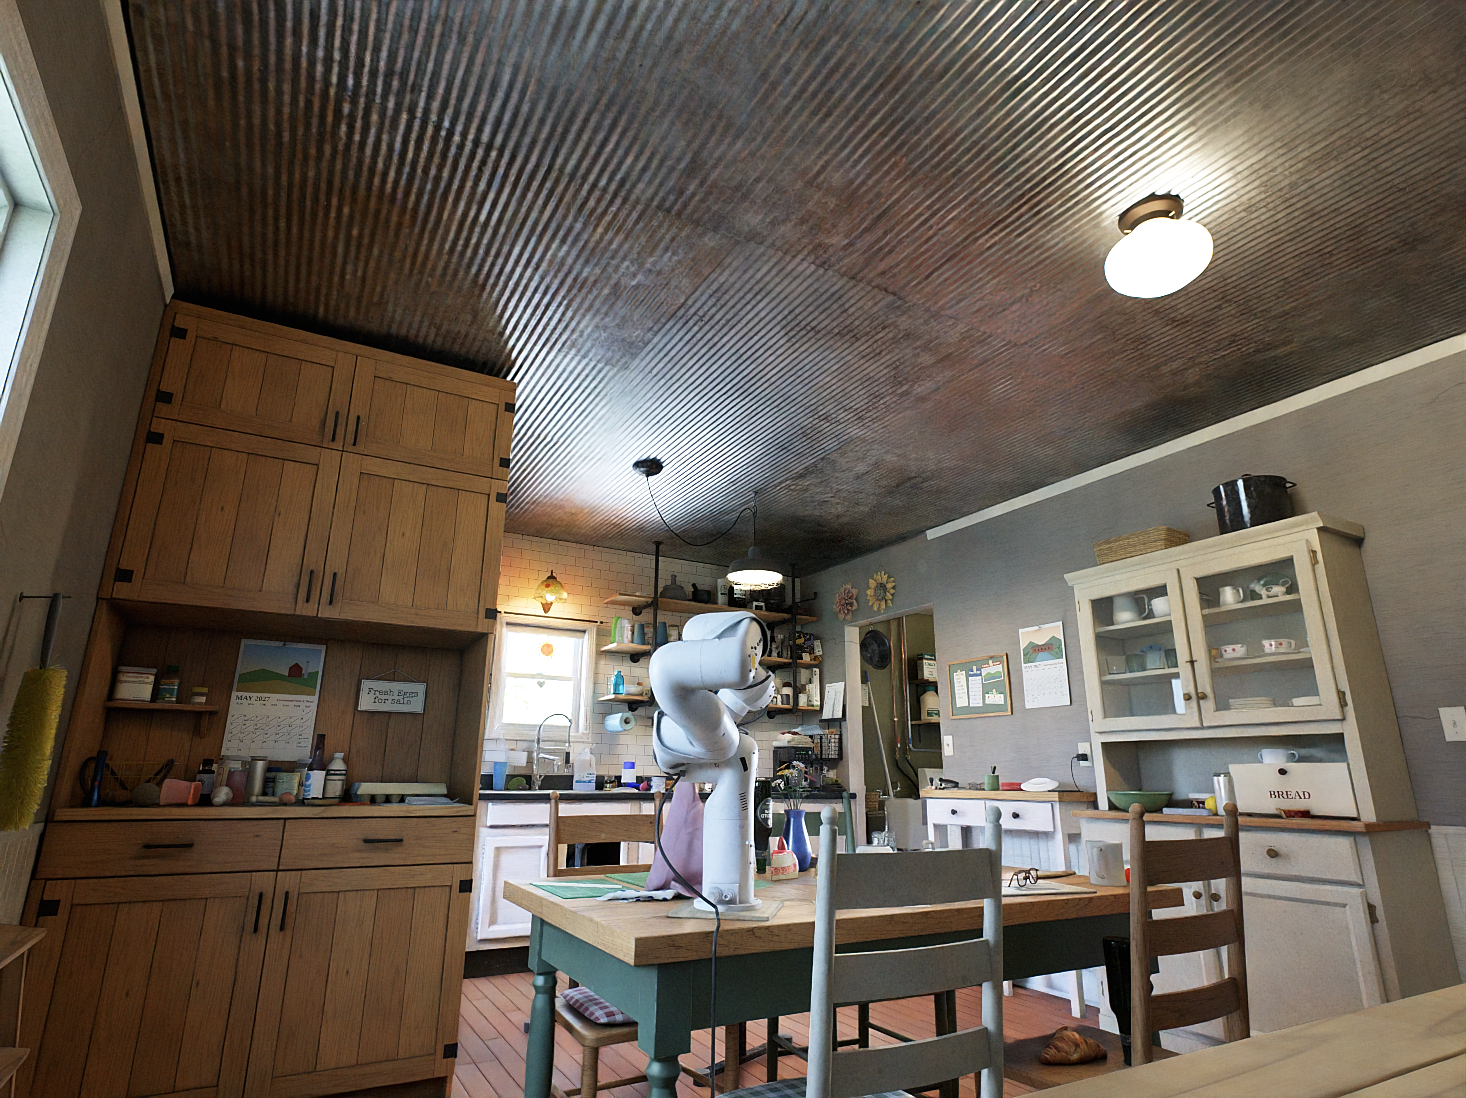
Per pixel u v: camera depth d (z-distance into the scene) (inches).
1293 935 105.54
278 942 94.10
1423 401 115.53
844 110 76.22
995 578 181.54
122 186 77.53
